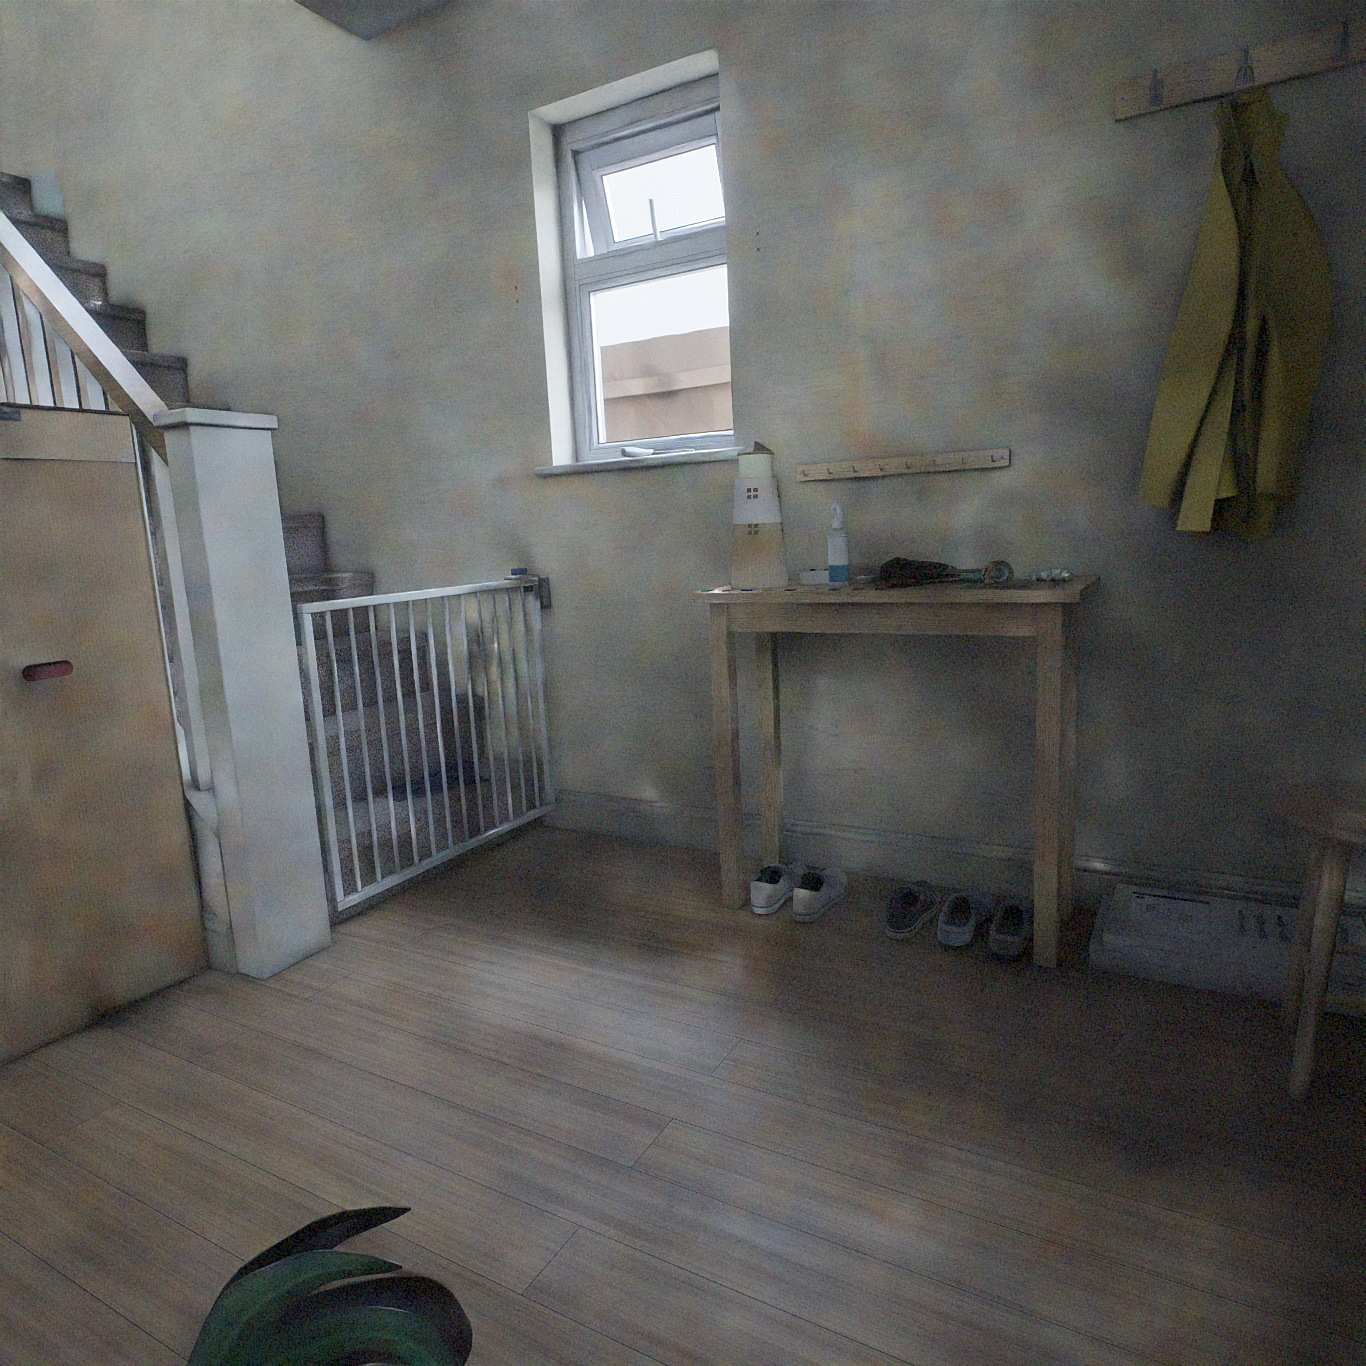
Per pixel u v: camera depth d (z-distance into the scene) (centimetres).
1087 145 188.6
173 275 341.2
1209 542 189.5
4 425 165.1
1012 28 191.9
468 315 275.6
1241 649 189.9
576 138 260.9
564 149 263.4
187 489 181.9
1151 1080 147.9
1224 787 195.6
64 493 174.8
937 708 223.9
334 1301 65.5
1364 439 174.1
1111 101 185.3
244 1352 62.9
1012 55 192.7
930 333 210.2
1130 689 201.6
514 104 255.4
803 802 246.5
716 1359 102.4
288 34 292.9
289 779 200.9
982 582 194.5
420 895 240.0
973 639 216.8
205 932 203.7
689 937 207.6
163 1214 129.2
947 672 221.2
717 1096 149.5
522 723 291.9
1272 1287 108.1
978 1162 131.3
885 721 231.1
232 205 319.0
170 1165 139.4
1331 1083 144.9
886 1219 121.6
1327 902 136.7
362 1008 183.4
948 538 215.8
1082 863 211.5
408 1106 151.0
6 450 165.5
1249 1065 150.5
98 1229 127.0
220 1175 136.6
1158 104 179.9
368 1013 181.4
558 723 284.5
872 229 212.8
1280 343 168.4
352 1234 65.9
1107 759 206.4
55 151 364.9
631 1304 110.3
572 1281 114.1
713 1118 144.0
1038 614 175.6
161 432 186.1
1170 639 196.1
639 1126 143.0
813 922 212.1
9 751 168.3
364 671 285.9
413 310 286.0
